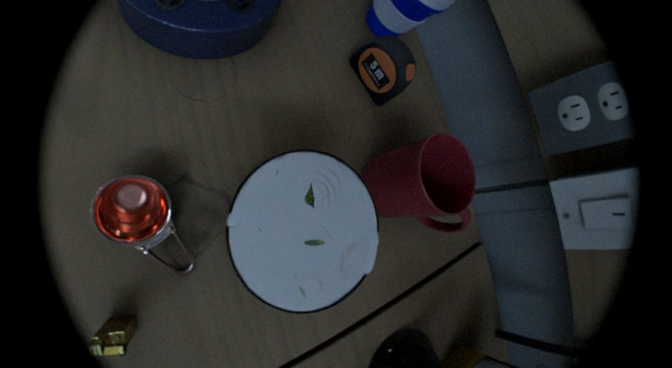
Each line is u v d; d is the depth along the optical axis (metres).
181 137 0.232
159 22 0.194
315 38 0.314
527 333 0.432
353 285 0.150
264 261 0.128
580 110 0.216
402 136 0.356
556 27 0.243
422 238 0.347
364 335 0.288
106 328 0.161
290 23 0.301
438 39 0.444
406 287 0.324
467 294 0.373
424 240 0.348
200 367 0.210
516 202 0.404
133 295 0.196
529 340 0.343
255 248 0.127
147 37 0.217
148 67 0.225
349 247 0.150
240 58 0.268
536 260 0.395
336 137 0.308
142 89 0.221
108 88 0.207
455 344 0.350
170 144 0.227
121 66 0.214
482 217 0.466
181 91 0.237
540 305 0.402
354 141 0.319
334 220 0.148
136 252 0.203
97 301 0.182
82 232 0.185
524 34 0.274
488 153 0.426
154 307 0.202
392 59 0.281
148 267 0.205
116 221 0.186
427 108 0.388
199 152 0.238
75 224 0.183
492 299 0.400
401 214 0.281
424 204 0.237
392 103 0.356
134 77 0.218
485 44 0.378
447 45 0.433
